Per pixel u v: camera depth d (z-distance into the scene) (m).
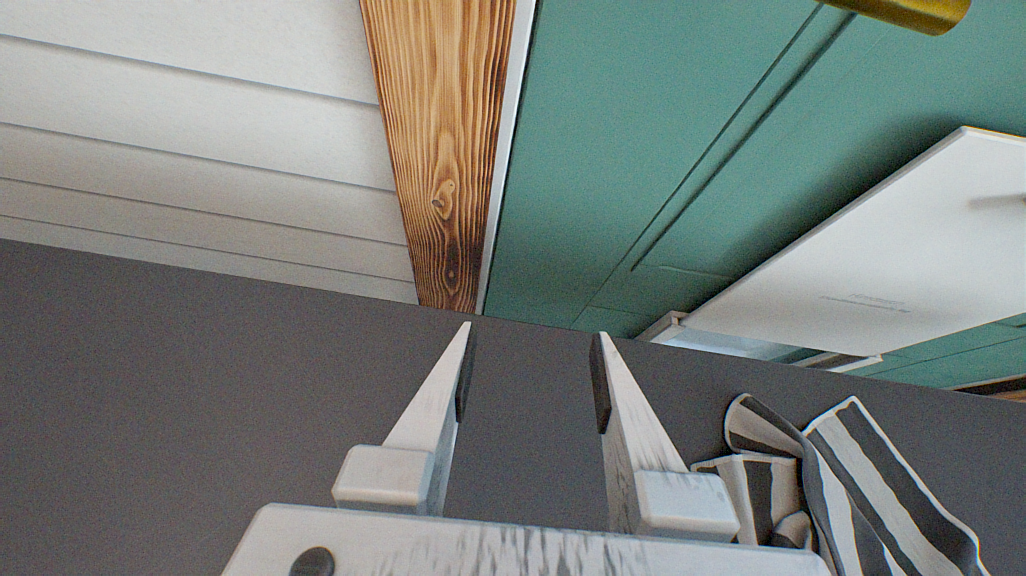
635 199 0.415
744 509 0.260
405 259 0.589
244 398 0.270
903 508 0.292
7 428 0.247
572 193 0.418
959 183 0.317
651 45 0.273
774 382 0.320
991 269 0.410
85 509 0.237
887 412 0.321
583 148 0.362
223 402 0.267
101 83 0.359
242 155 0.424
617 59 0.285
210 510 0.244
